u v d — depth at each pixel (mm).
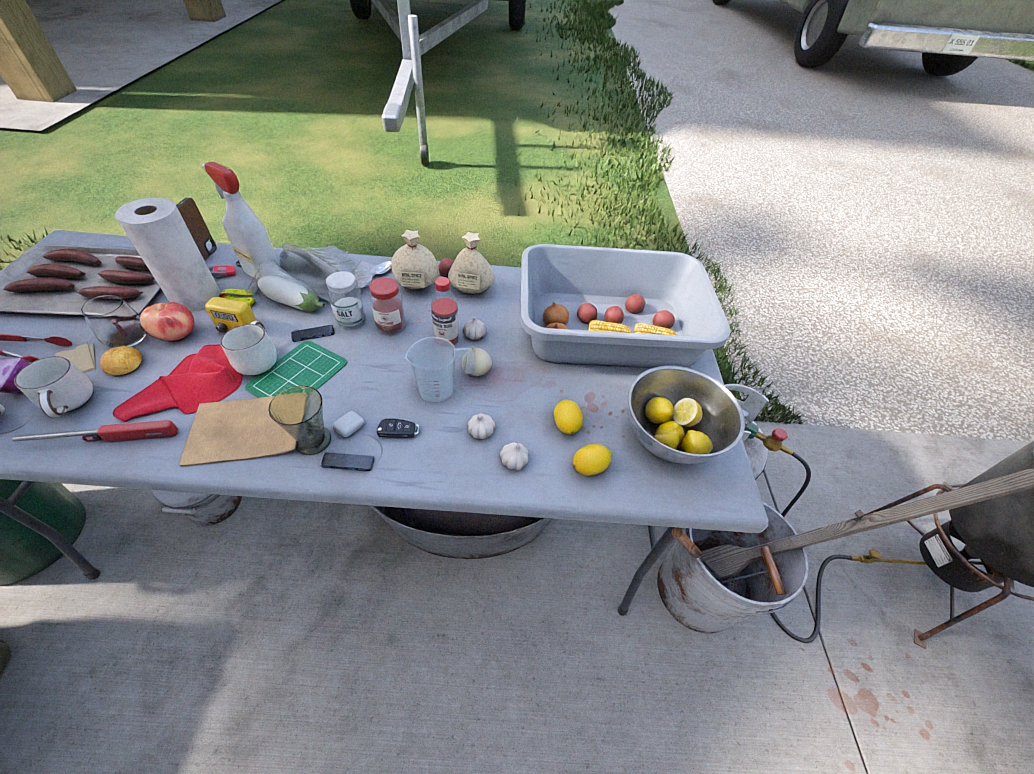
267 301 1163
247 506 1587
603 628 1407
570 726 1243
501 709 1258
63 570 1417
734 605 1179
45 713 1191
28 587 1380
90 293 1106
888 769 1226
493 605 1430
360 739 1197
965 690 1359
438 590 1448
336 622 1371
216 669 1277
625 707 1279
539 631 1390
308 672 1286
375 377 1022
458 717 1241
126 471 839
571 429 920
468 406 986
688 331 1152
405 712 1240
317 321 1127
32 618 1328
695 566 1201
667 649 1380
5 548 1285
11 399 924
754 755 1228
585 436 954
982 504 1252
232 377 987
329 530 1551
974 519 1269
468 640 1362
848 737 1267
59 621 1328
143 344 1043
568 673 1324
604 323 1112
